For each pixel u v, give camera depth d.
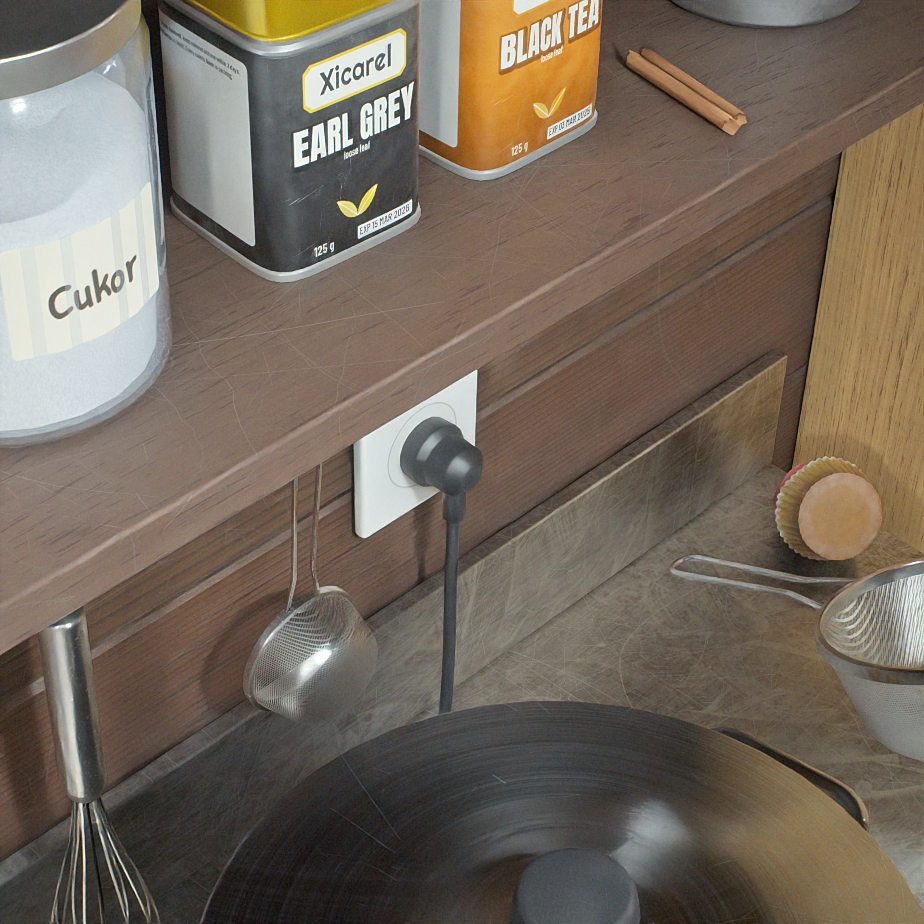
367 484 1.088
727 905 0.761
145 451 0.692
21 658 0.972
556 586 1.280
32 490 0.676
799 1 0.912
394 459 1.094
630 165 0.833
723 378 1.338
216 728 1.100
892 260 1.314
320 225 0.761
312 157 0.740
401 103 0.758
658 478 1.308
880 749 1.220
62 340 0.668
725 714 1.239
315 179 0.747
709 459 1.346
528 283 0.770
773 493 1.392
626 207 0.810
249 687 1.026
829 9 0.921
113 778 1.069
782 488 1.325
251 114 0.727
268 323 0.748
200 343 0.738
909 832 1.173
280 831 0.798
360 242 0.780
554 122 0.833
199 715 1.097
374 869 0.772
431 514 1.167
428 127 0.825
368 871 0.772
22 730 0.997
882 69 0.896
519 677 1.258
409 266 0.776
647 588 1.319
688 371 1.301
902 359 1.346
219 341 0.739
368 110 0.748
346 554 1.125
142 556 0.673
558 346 1.179
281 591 1.098
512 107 0.809
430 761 0.822
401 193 0.783
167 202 0.806
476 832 0.784
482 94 0.798
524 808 0.794
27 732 1.001
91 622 0.997
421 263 0.778
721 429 1.338
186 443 0.696
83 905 0.982
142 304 0.690
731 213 0.839
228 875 0.783
